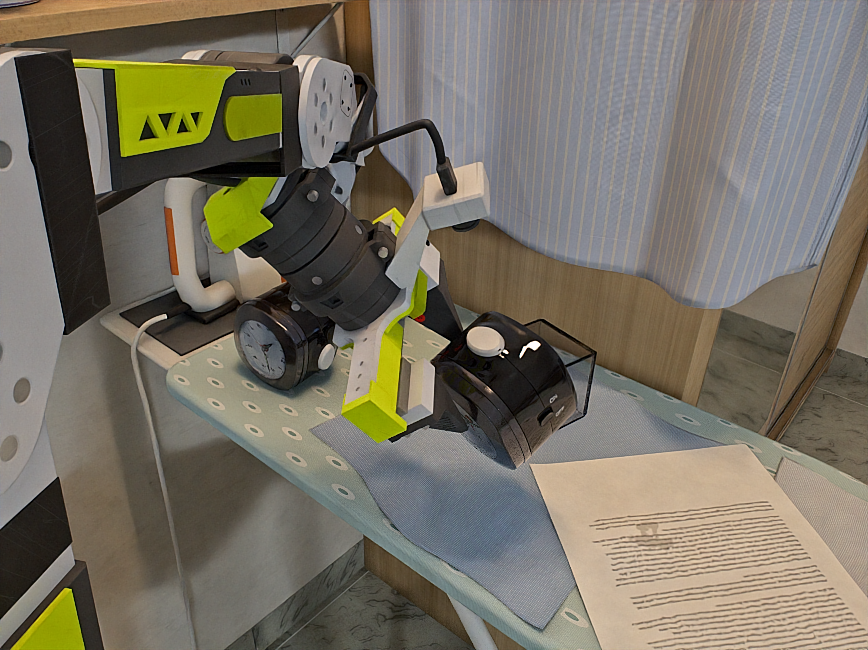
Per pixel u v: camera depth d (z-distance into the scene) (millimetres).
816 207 539
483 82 685
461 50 666
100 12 584
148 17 617
